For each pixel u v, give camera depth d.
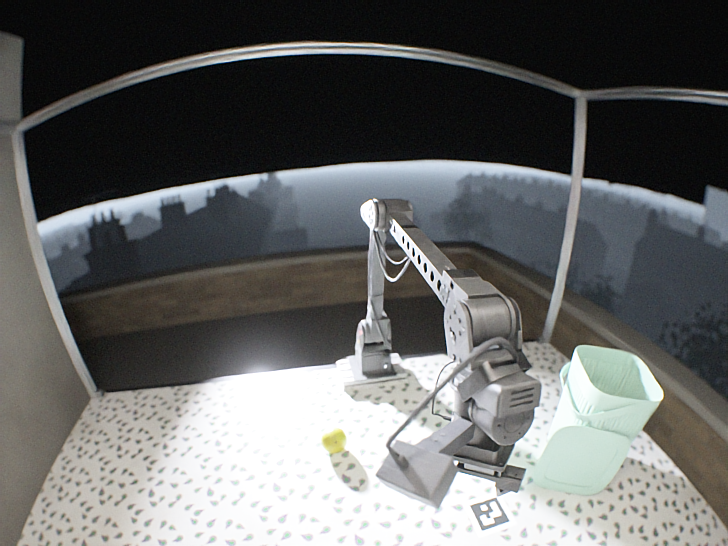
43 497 0.586
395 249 3.313
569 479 0.634
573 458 0.610
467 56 0.650
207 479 0.731
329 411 0.957
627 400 0.501
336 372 1.128
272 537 0.605
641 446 0.720
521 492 0.671
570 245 1.026
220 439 0.854
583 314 1.957
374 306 0.870
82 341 2.986
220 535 0.599
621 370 0.661
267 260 3.116
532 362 1.138
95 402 0.968
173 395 1.020
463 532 0.602
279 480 0.741
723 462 0.891
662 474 0.616
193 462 0.775
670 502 0.535
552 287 2.390
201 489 0.703
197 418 0.925
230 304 3.251
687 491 0.542
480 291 0.358
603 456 0.575
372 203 0.625
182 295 3.078
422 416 0.926
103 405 0.956
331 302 3.483
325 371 1.134
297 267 3.209
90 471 0.702
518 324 0.346
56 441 1.234
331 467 0.777
